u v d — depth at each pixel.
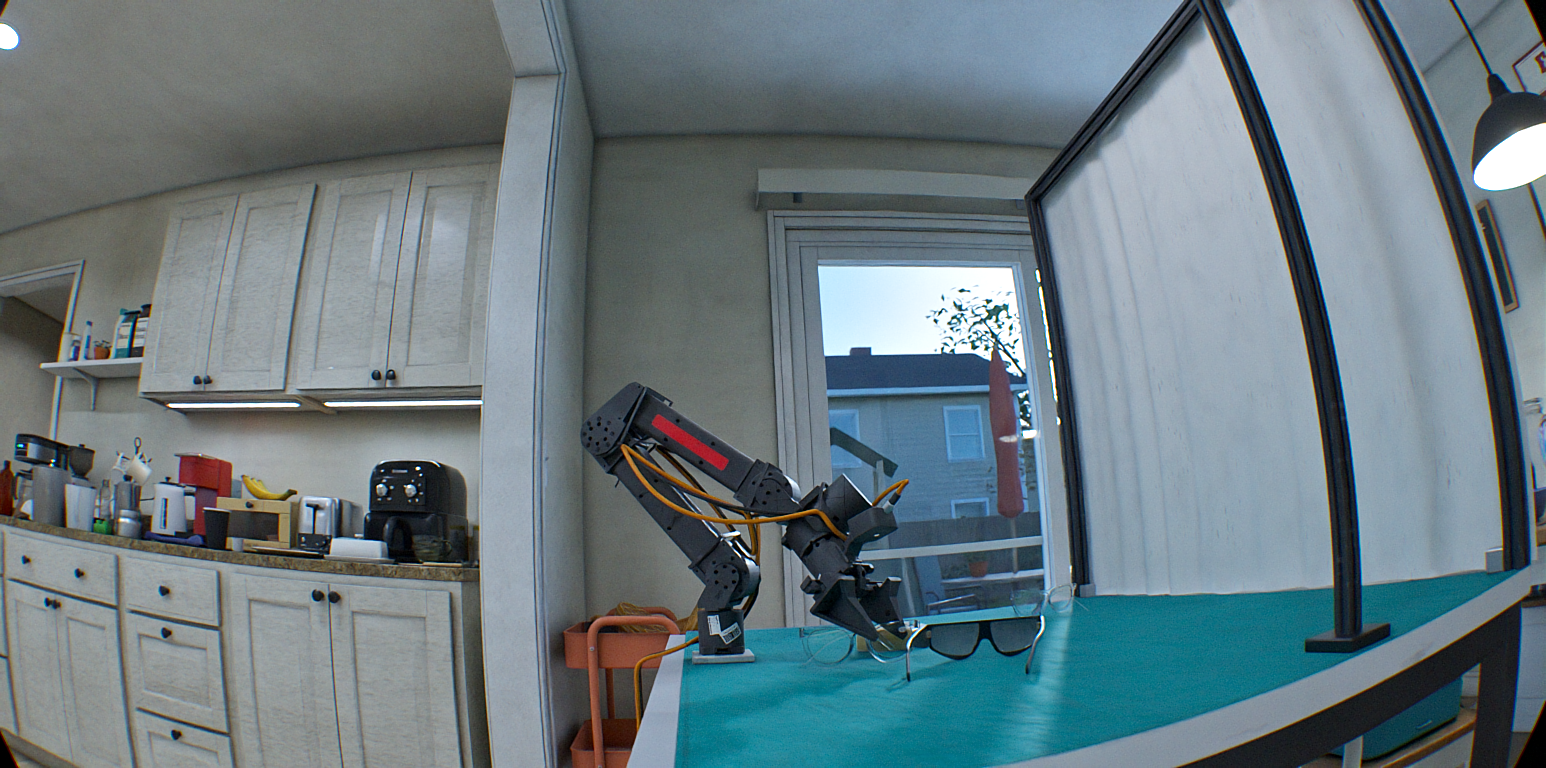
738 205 2.623
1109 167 1.441
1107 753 0.371
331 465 2.277
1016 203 2.717
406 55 2.035
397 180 2.203
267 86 2.013
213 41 1.713
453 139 2.551
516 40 1.736
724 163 2.662
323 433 2.302
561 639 1.814
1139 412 1.370
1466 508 0.574
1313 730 0.391
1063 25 2.057
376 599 1.576
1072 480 1.581
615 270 2.528
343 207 2.173
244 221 2.129
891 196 2.680
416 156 2.590
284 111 2.173
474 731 1.580
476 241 2.177
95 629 1.436
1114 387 1.479
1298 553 0.909
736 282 2.549
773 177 2.498
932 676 0.713
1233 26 0.968
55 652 1.378
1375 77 0.672
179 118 2.030
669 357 2.466
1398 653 0.401
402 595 1.586
